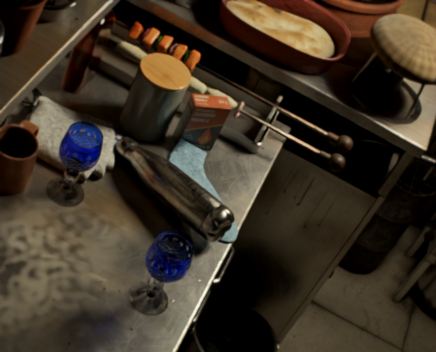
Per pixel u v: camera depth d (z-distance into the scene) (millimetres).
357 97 1904
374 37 1834
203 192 1583
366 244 2789
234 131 1806
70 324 1393
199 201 1568
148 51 1871
